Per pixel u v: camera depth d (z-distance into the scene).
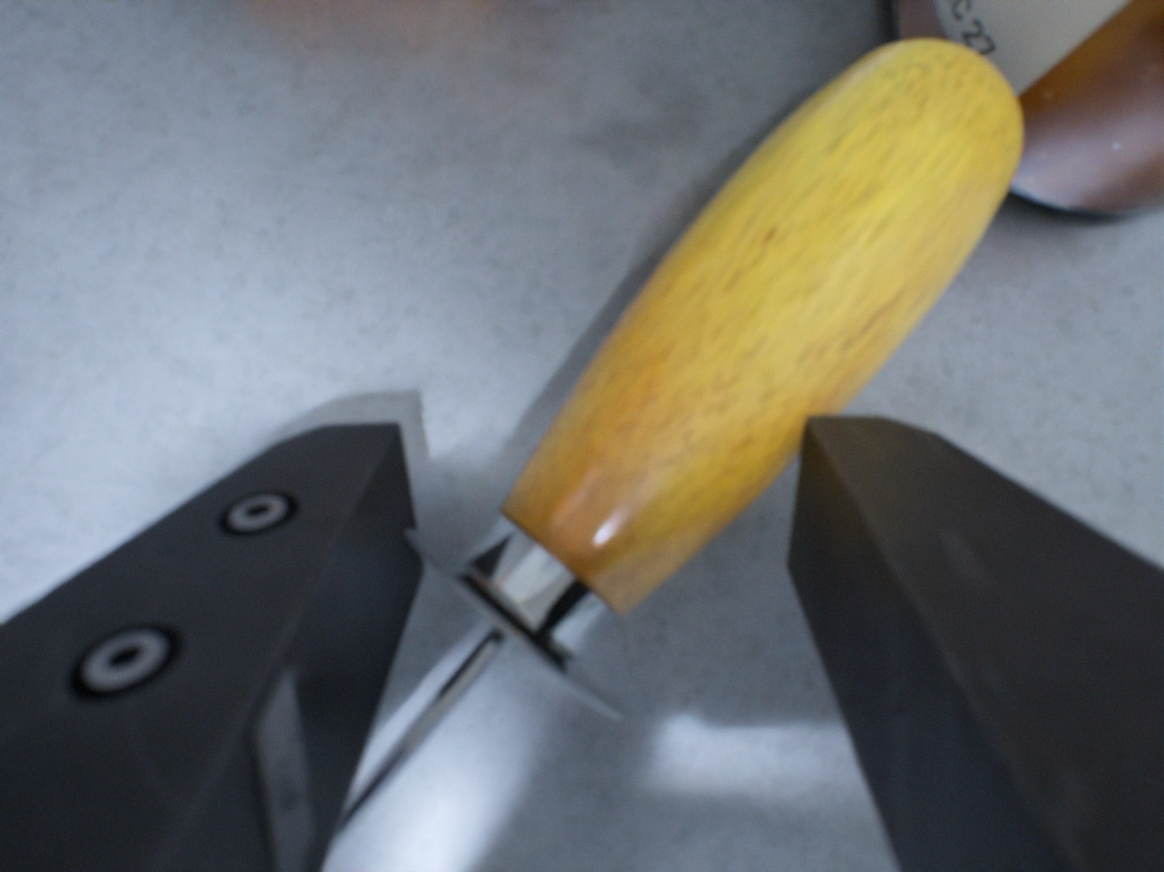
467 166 0.132
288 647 0.061
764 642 0.124
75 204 0.130
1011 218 0.134
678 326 0.093
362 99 0.133
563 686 0.122
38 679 0.058
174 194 0.130
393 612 0.092
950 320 0.131
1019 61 0.108
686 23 0.137
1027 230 0.134
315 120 0.133
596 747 0.121
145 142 0.131
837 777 0.122
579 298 0.130
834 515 0.084
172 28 0.134
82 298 0.128
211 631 0.062
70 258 0.129
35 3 0.134
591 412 0.093
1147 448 0.130
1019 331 0.132
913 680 0.063
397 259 0.130
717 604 0.124
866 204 0.094
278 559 0.070
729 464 0.091
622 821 0.120
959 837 0.055
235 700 0.055
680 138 0.134
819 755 0.122
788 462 0.098
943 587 0.064
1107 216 0.135
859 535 0.076
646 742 0.122
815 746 0.122
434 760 0.120
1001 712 0.052
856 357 0.096
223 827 0.051
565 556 0.089
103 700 0.055
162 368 0.127
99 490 0.124
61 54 0.133
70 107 0.132
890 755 0.069
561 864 0.119
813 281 0.092
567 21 0.136
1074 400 0.130
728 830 0.120
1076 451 0.129
